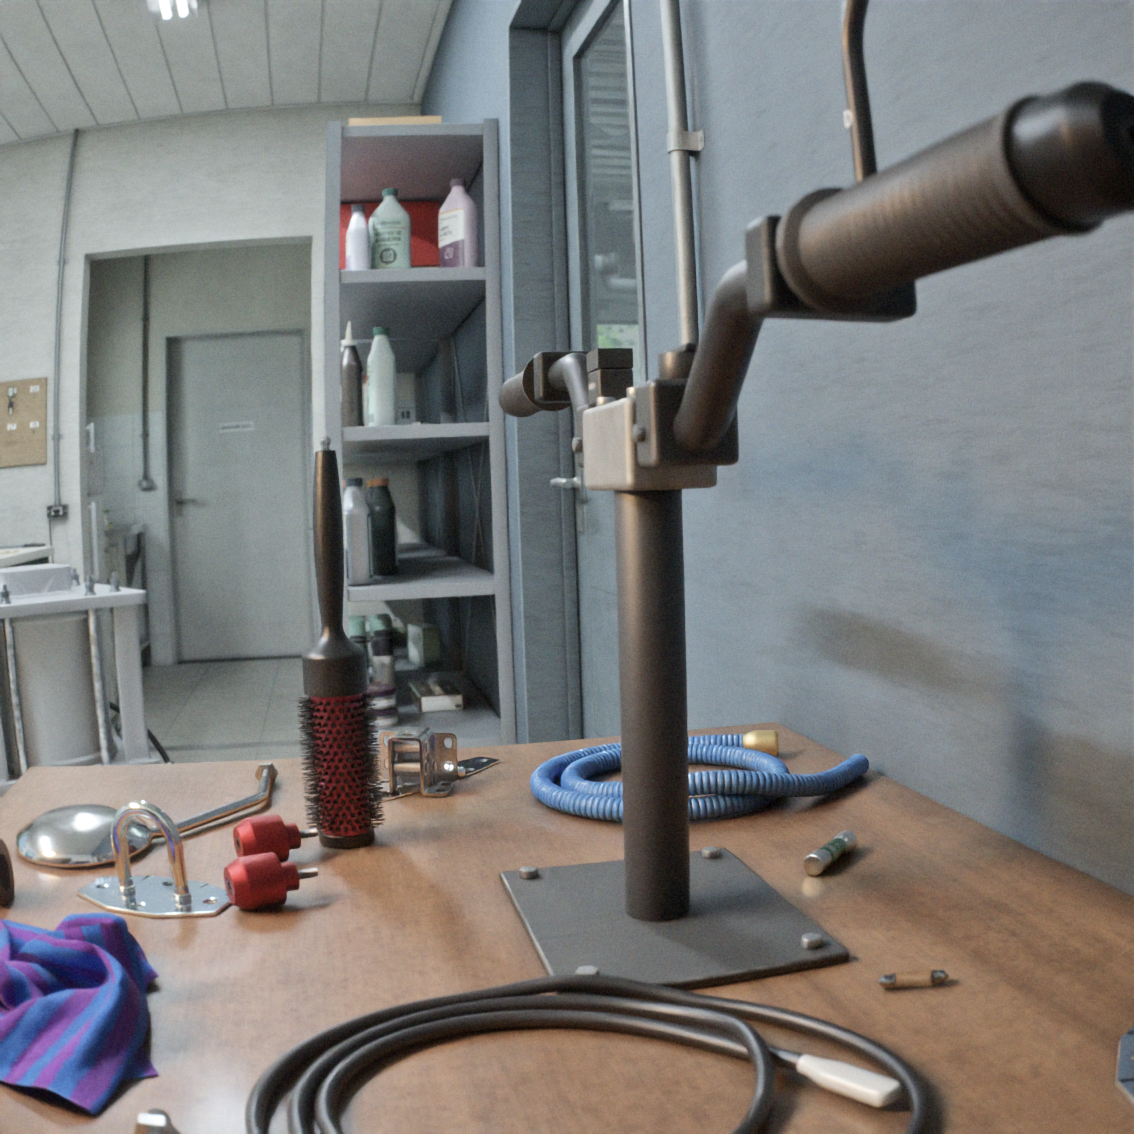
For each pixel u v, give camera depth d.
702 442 0.472
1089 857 0.592
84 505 4.365
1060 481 0.617
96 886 0.613
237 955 0.531
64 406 4.236
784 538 1.035
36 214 4.128
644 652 0.555
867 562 0.873
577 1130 0.371
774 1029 0.446
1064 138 0.196
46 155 4.109
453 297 2.745
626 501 0.552
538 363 0.737
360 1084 0.404
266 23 3.403
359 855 0.701
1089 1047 0.385
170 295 6.672
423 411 4.530
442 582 2.589
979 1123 0.345
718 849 0.665
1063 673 0.622
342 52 3.794
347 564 2.555
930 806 0.757
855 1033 0.420
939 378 0.746
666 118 1.289
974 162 0.231
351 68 3.982
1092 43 0.512
